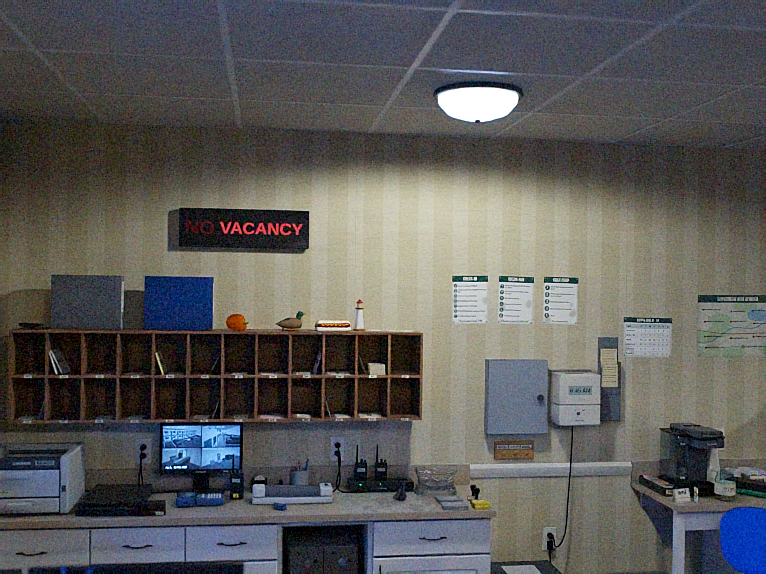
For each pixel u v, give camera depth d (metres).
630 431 4.242
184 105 3.498
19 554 3.379
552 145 4.187
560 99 3.294
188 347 3.707
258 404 3.976
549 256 4.184
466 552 3.643
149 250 3.914
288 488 3.706
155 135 3.919
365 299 4.055
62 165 3.861
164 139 3.925
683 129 3.861
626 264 4.240
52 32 2.505
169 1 2.219
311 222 4.020
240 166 3.973
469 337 4.126
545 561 4.137
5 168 3.826
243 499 3.759
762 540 3.440
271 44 2.603
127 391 3.893
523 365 4.095
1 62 2.850
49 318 3.851
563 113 3.549
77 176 3.870
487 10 2.250
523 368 4.095
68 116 3.757
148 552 3.456
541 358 4.177
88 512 3.437
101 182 3.885
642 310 4.252
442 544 3.628
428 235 4.099
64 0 2.220
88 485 3.855
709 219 4.303
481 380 4.134
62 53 2.730
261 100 3.374
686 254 4.286
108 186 3.889
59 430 3.857
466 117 3.174
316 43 2.586
